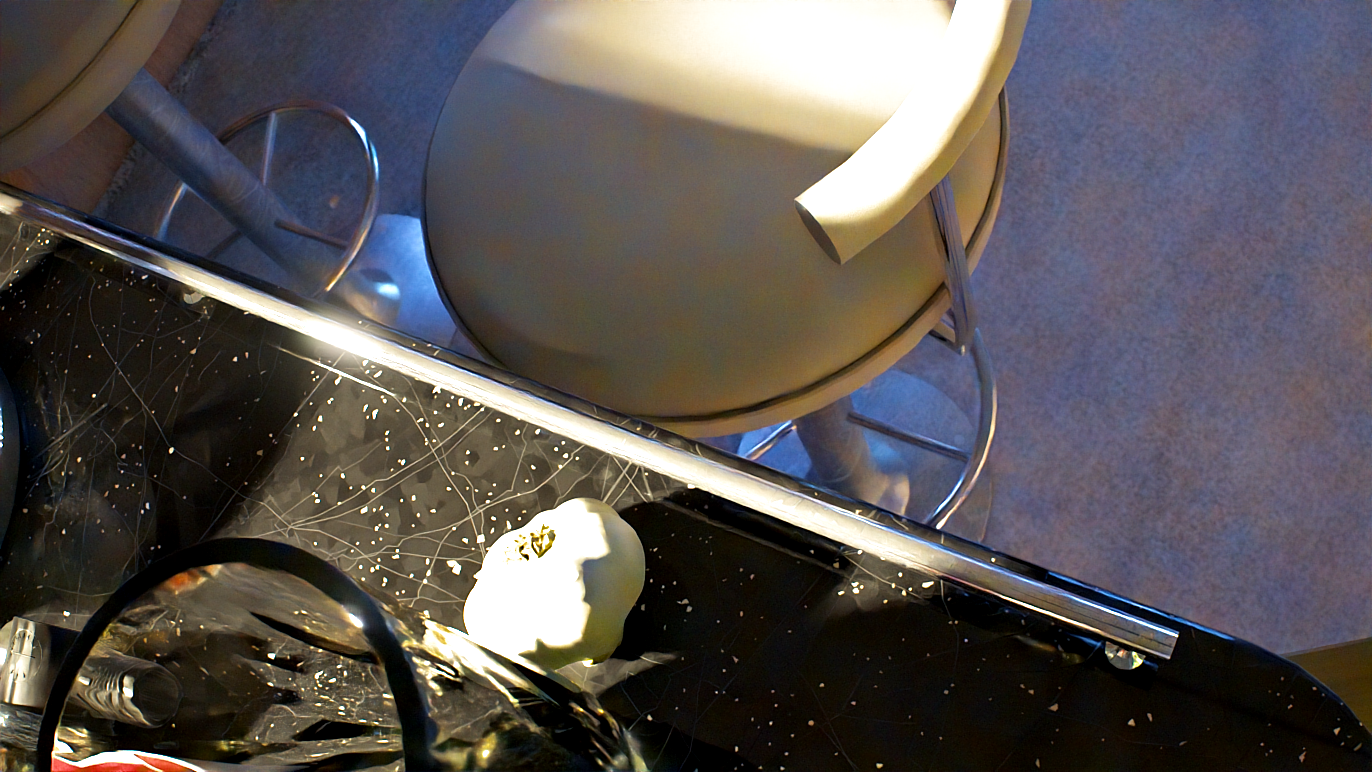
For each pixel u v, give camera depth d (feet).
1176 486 4.163
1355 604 3.831
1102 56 4.863
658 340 2.150
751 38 2.304
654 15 2.392
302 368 1.279
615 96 2.339
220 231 5.835
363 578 1.167
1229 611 3.955
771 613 1.048
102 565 1.262
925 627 1.007
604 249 2.220
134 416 1.324
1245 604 3.947
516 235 2.300
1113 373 4.375
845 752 0.987
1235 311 4.325
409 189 5.582
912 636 1.007
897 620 1.016
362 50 6.017
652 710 1.044
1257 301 4.314
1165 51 4.793
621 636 1.058
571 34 2.435
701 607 1.066
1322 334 4.197
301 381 1.273
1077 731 0.942
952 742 0.966
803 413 2.200
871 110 2.182
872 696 0.998
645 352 2.152
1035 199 4.712
